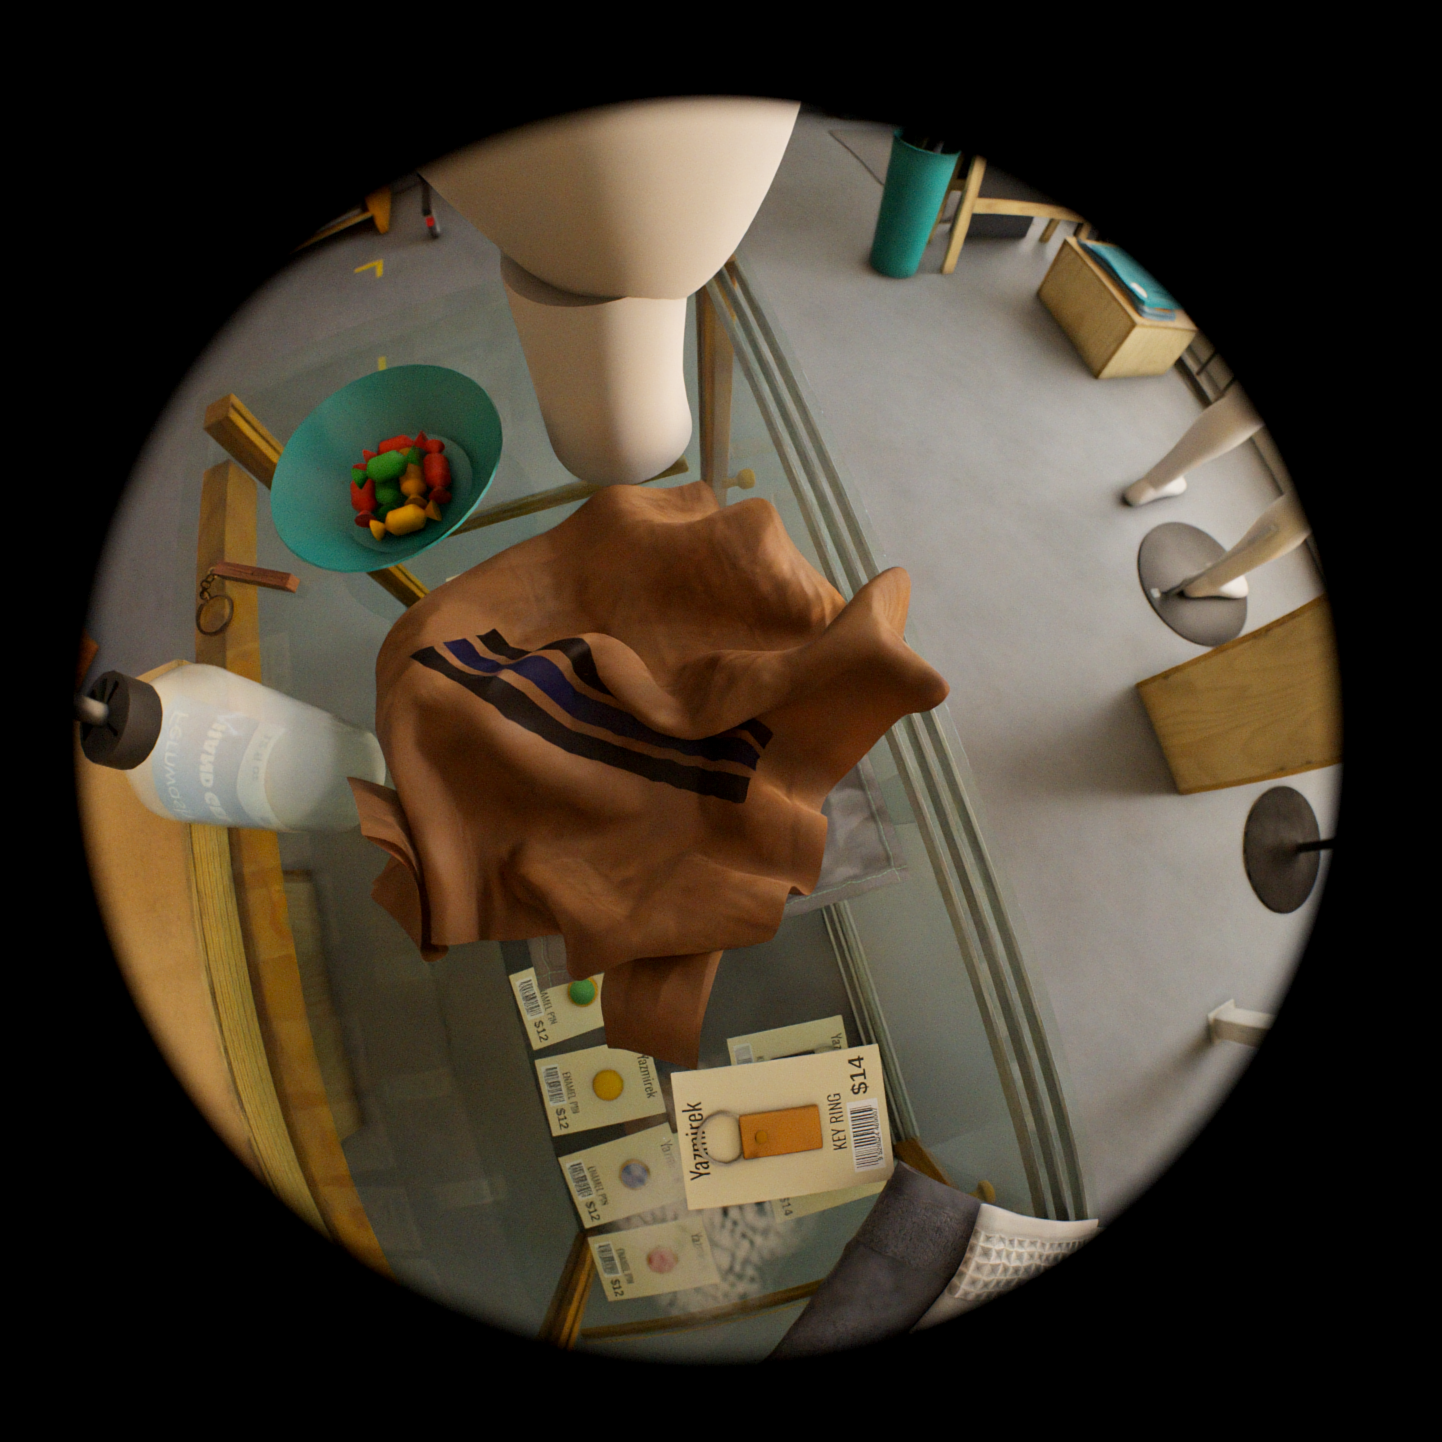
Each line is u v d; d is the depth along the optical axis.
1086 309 1.430
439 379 0.320
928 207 1.338
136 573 1.389
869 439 1.448
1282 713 0.911
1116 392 1.501
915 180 1.256
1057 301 1.524
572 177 0.149
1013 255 1.636
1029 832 1.220
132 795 0.305
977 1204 0.232
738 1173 0.252
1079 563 1.368
